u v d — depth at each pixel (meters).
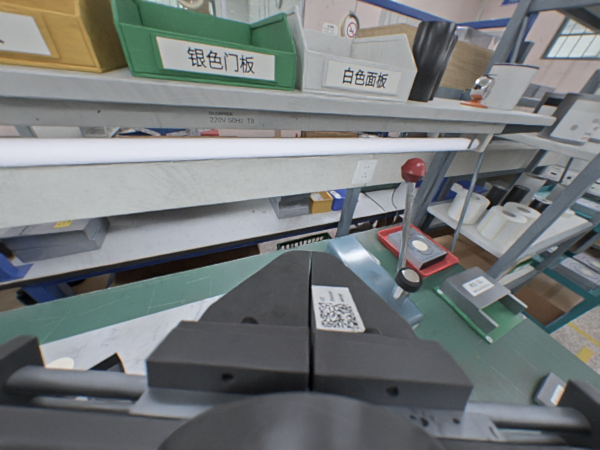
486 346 0.560
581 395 0.052
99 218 0.711
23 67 0.162
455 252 1.013
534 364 0.536
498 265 0.713
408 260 0.745
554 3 0.524
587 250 2.397
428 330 0.577
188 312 0.538
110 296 0.550
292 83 0.255
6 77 0.149
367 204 1.132
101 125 0.211
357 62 0.270
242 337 0.050
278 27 0.263
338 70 0.264
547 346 0.580
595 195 2.045
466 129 0.449
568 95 0.575
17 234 0.583
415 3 2.685
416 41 0.355
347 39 0.419
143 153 0.249
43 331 0.468
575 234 0.943
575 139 0.577
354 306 0.077
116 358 0.433
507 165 1.136
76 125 0.203
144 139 0.251
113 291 0.562
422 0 2.698
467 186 1.872
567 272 1.213
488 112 0.389
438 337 0.564
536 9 0.552
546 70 2.608
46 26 0.161
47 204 0.418
